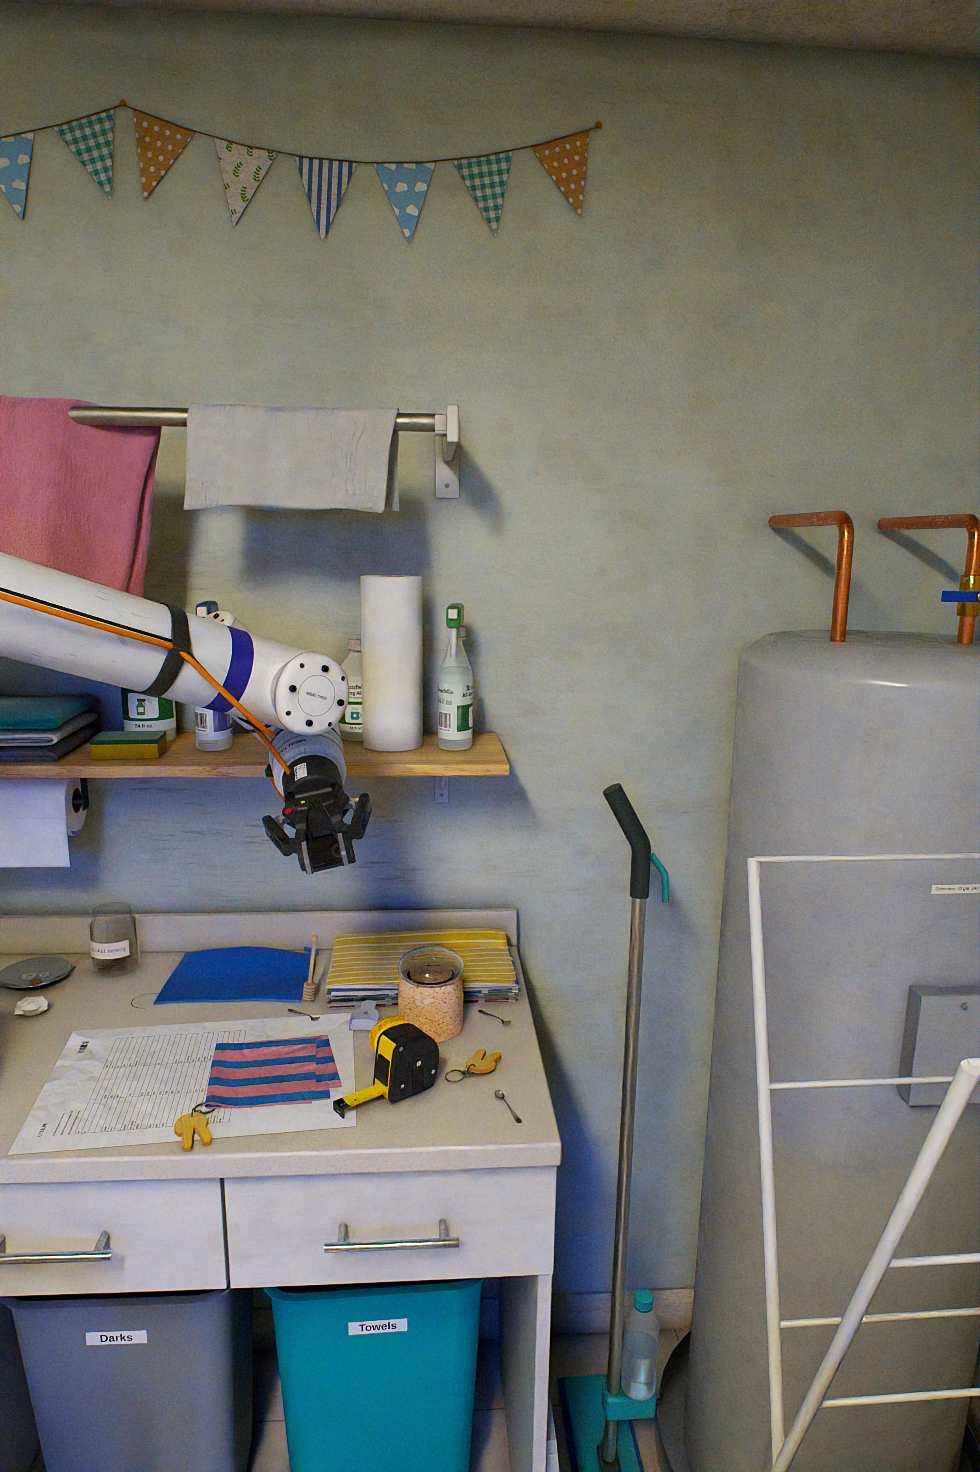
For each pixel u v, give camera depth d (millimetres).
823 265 1552
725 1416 1523
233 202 1458
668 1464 1603
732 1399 1503
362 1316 1406
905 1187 697
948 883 1205
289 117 1443
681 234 1524
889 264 1559
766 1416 1452
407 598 1457
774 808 1313
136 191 1447
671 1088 1849
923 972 1232
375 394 1538
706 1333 1565
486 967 1555
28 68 1400
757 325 1563
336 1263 1190
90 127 1421
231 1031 1402
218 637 1009
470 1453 1674
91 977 1569
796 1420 898
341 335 1515
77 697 1525
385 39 1431
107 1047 1350
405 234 1488
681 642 1665
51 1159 1104
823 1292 1362
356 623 1613
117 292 1475
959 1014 1216
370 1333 1415
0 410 1215
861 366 1591
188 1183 1150
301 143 1452
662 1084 1846
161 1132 1158
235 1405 1491
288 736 1206
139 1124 1173
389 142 1462
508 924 1711
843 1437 1395
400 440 1556
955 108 1516
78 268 1463
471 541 1600
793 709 1266
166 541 1560
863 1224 1320
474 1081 1284
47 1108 1201
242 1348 1543
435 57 1442
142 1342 1385
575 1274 1922
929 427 1621
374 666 1475
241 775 1399
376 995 1483
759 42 1471
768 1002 1356
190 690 999
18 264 1455
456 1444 1493
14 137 1416
